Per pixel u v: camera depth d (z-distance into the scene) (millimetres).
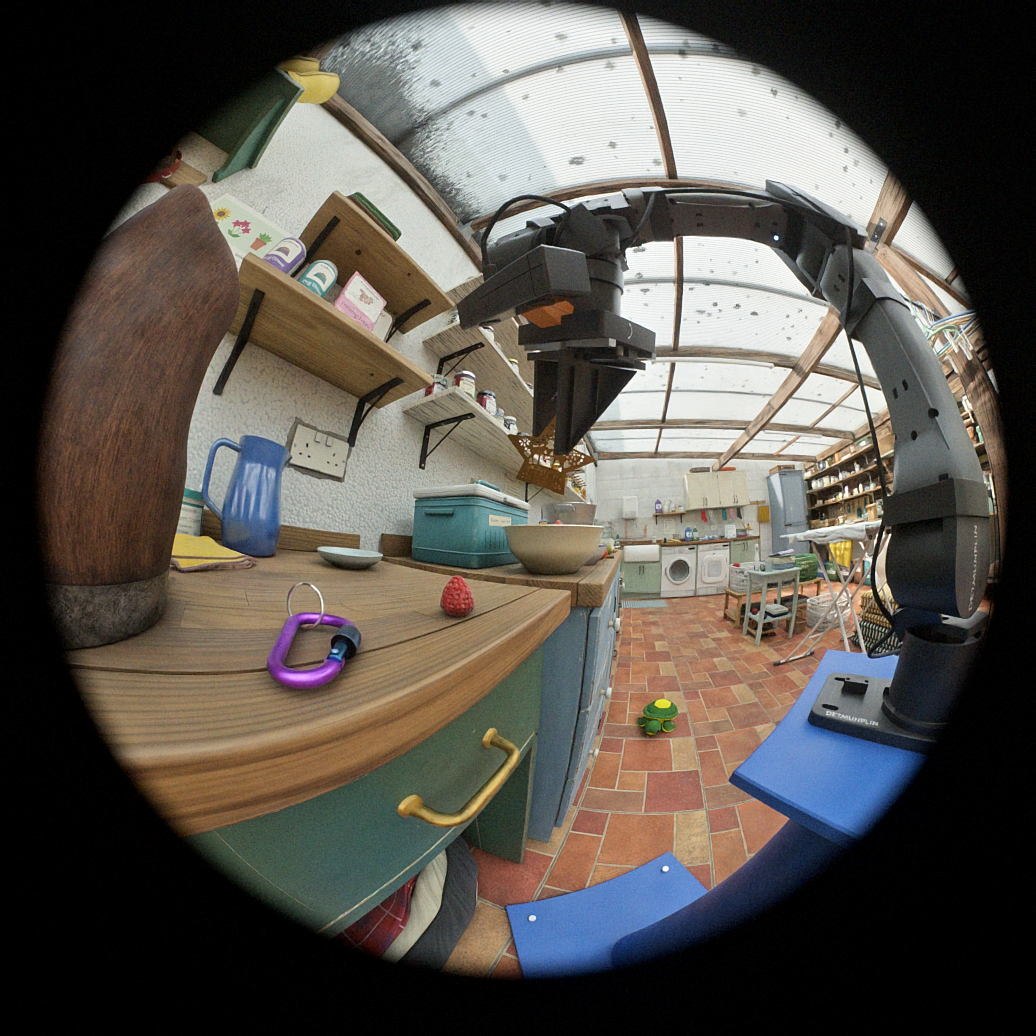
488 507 553
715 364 1618
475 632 145
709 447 3350
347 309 317
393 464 648
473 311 151
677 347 1544
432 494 574
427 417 715
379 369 430
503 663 133
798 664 615
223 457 224
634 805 283
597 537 457
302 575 199
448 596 173
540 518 1726
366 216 239
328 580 211
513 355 1195
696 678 1028
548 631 213
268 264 121
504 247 153
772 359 1165
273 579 150
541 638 195
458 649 115
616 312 152
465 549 506
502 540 605
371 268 383
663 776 381
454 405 650
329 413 457
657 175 364
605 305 146
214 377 178
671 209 95
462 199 654
